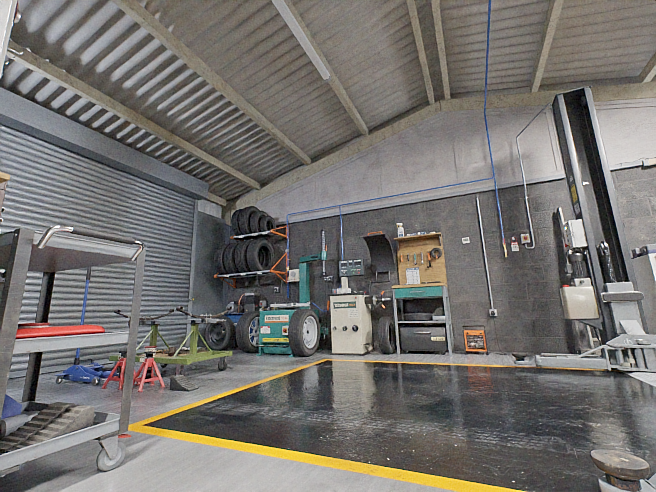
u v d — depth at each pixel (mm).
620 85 4107
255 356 4401
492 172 4583
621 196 3907
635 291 2888
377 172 5334
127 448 1425
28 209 3577
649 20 3389
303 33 3422
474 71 4538
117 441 1246
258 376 2973
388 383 2525
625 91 4073
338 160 5679
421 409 1844
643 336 2717
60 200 3869
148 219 4902
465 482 1061
